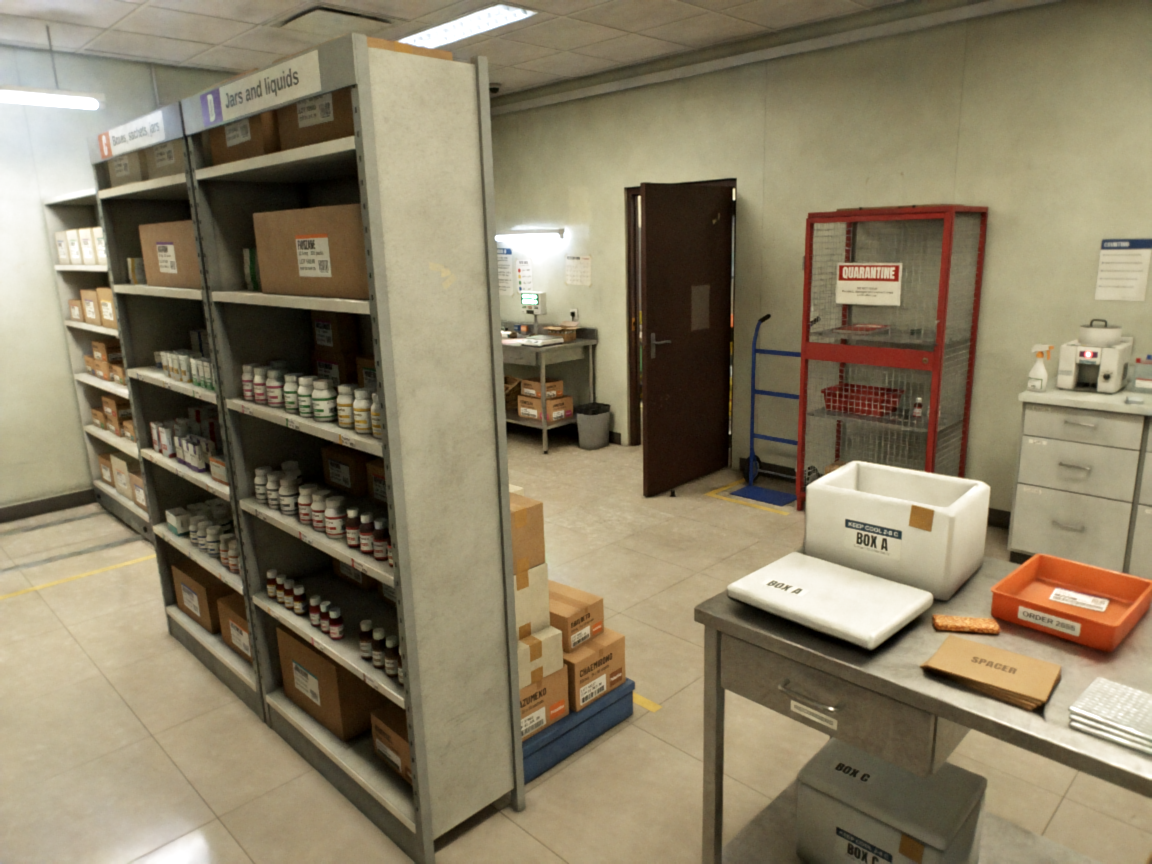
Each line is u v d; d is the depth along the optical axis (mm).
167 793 2493
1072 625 1523
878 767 1855
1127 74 3736
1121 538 3566
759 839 1966
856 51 4606
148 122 2554
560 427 7036
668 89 5575
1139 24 3671
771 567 1794
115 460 4951
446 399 1972
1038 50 3970
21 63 4790
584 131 6201
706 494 5231
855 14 4564
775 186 5129
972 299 4407
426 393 1927
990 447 4484
